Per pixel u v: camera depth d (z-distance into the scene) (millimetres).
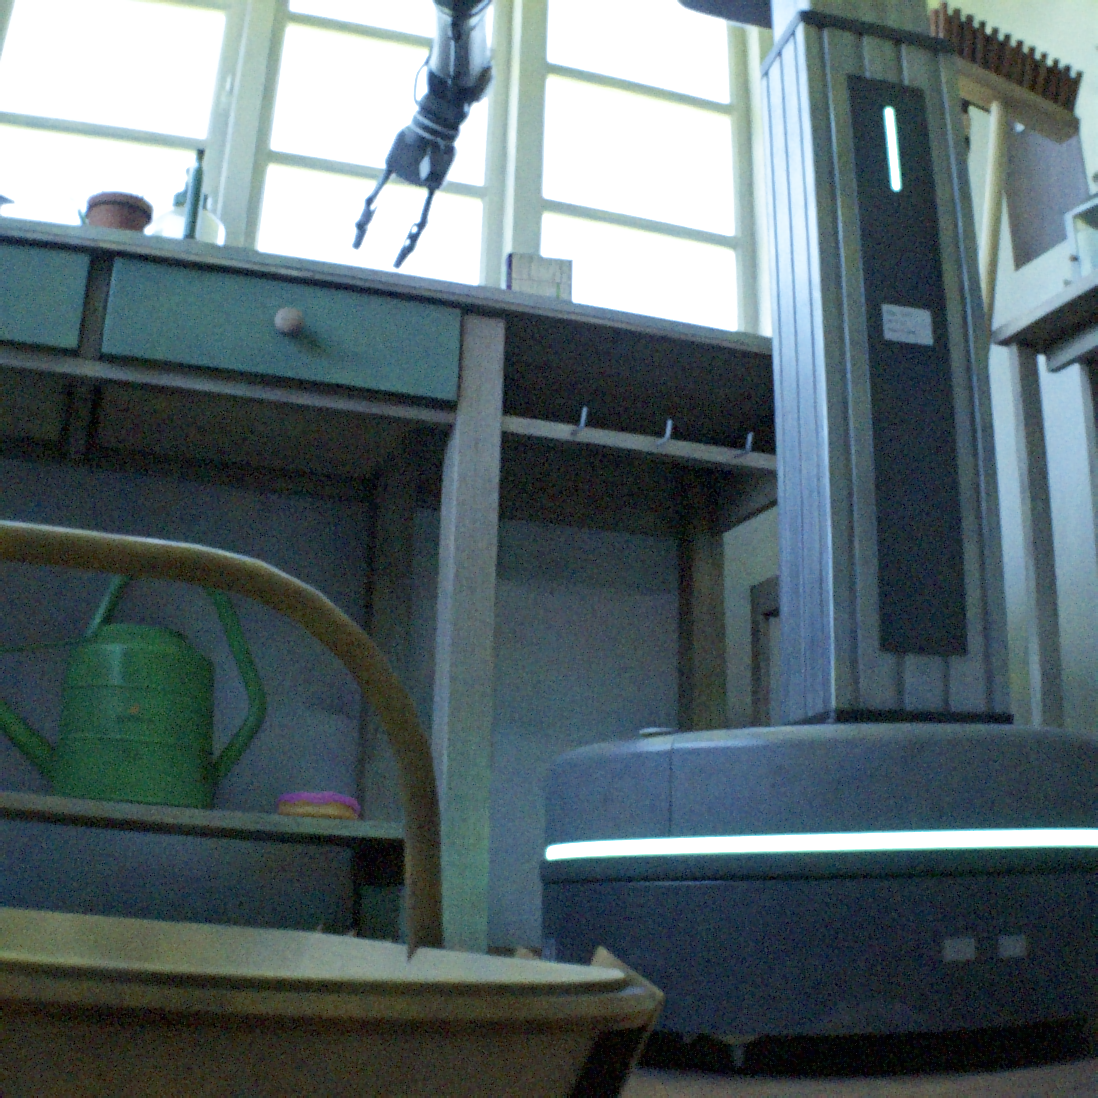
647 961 1018
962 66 1988
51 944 620
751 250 2612
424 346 1664
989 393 1185
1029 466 1883
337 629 501
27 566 1894
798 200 1231
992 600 1133
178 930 650
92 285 1552
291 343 1604
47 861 1804
